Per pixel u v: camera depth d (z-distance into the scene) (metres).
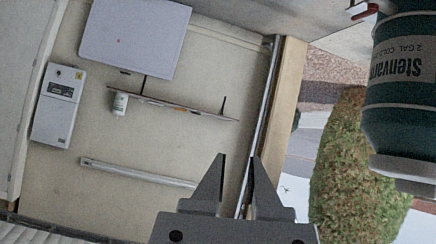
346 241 3.848
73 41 2.867
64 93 2.700
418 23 0.404
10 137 2.502
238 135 3.297
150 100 2.960
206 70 3.212
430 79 0.380
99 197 2.930
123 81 2.998
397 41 0.430
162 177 3.053
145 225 3.044
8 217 2.437
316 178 4.430
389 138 0.430
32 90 2.559
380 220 3.793
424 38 0.394
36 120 2.632
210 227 0.145
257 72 3.355
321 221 4.082
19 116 2.526
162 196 3.091
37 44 2.567
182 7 2.963
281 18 2.793
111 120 2.968
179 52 3.020
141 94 3.041
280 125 3.127
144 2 2.876
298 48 3.187
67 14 2.847
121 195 2.987
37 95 2.712
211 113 2.934
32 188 2.755
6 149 2.490
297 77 3.180
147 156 3.057
